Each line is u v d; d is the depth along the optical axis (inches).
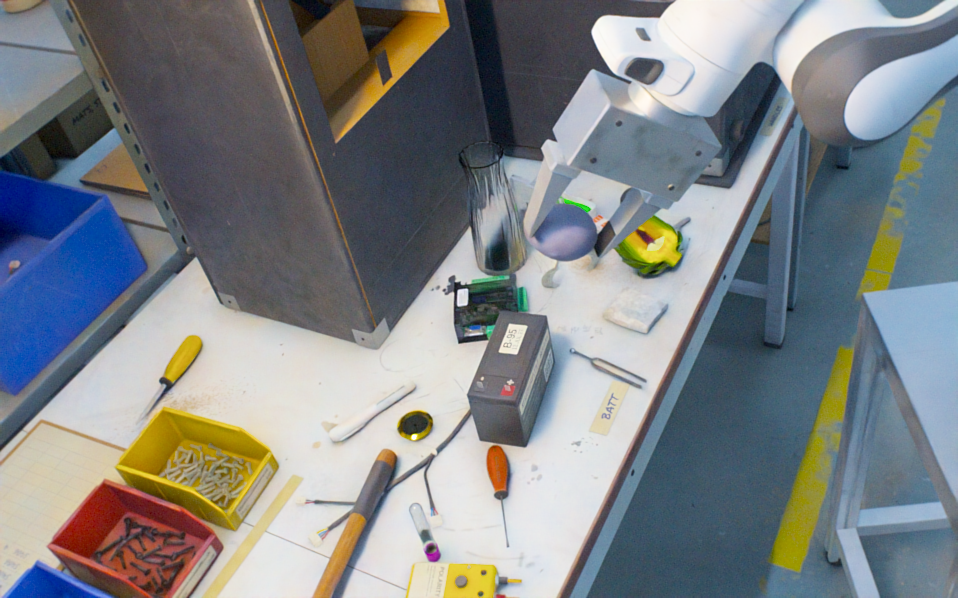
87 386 55.66
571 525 42.99
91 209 56.63
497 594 40.45
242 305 57.44
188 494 44.97
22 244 66.23
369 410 49.46
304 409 51.22
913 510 68.87
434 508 44.82
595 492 44.06
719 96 31.06
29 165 70.74
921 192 101.94
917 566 71.43
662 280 53.66
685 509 78.54
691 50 29.98
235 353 55.49
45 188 60.62
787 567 73.20
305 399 51.75
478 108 57.87
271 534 45.56
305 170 45.02
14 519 48.90
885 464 78.33
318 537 44.61
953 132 108.44
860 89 27.38
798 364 87.65
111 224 58.34
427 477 46.41
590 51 56.94
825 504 76.60
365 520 43.98
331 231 47.50
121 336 58.48
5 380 54.05
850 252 97.17
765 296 86.05
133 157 57.75
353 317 52.24
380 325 53.16
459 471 46.33
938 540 72.65
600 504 43.53
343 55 50.41
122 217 67.02
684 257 54.74
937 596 69.49
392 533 44.38
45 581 43.79
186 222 53.74
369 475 45.40
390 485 46.13
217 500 47.42
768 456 80.90
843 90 27.55
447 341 53.11
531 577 41.43
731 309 94.25
